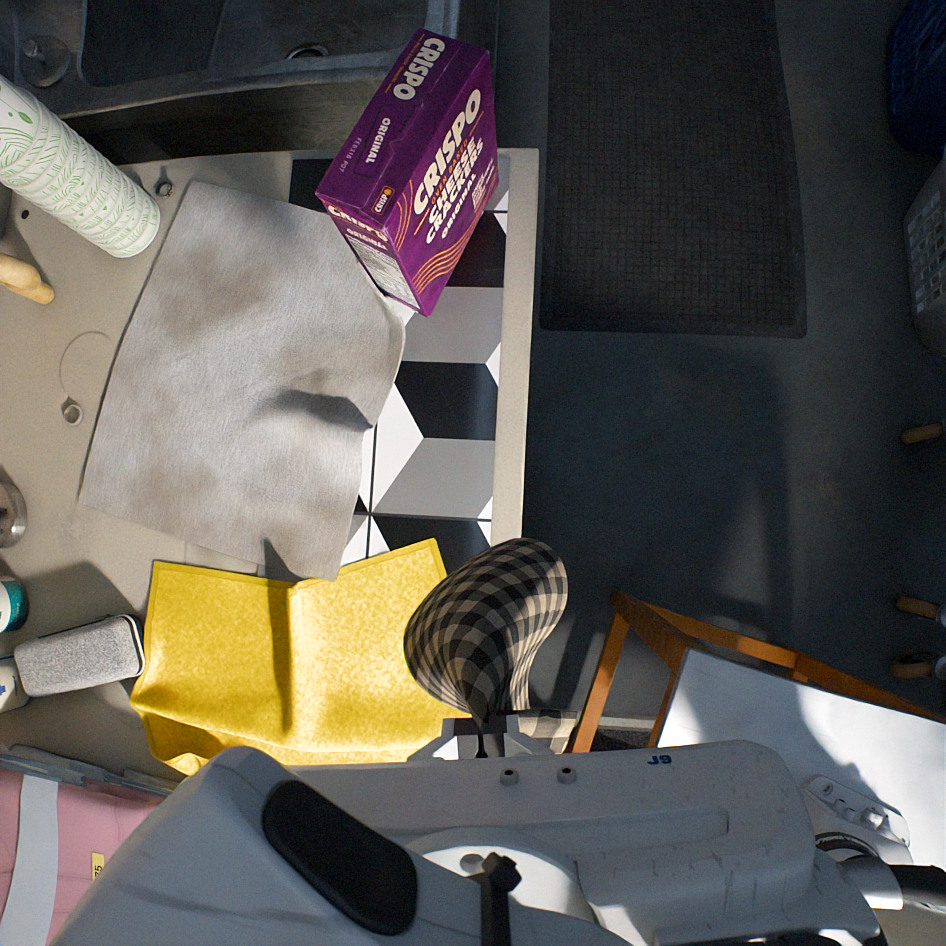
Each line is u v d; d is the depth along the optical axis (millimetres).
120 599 698
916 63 1391
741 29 1576
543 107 1613
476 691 278
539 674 1506
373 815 194
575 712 289
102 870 110
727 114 1561
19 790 584
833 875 160
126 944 102
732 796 187
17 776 593
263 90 716
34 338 735
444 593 394
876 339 1490
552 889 160
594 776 206
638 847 174
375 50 1027
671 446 1518
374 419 680
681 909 152
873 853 610
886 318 1491
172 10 921
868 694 993
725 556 1487
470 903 114
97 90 737
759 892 151
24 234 750
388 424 682
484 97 522
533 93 1619
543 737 288
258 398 694
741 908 151
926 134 1417
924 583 1433
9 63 745
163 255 722
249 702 667
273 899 96
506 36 1640
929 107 1350
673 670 807
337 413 683
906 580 1439
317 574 673
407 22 1027
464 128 517
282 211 709
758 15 1575
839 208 1522
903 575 1441
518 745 245
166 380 708
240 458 693
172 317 714
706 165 1556
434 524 669
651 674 1482
